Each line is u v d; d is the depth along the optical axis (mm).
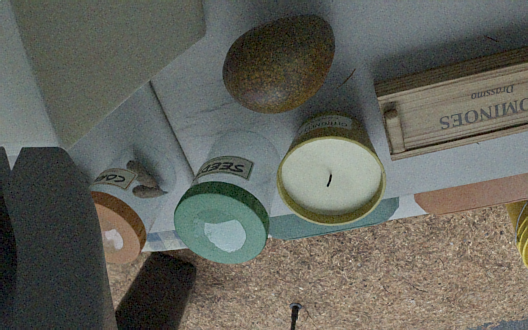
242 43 268
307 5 301
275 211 426
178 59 344
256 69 260
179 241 916
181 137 392
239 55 267
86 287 67
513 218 1088
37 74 134
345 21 304
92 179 446
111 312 86
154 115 383
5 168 104
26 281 64
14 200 81
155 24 231
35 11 130
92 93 170
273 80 262
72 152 427
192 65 346
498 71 268
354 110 346
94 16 168
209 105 366
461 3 278
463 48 298
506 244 1314
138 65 212
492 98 284
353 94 338
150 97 375
